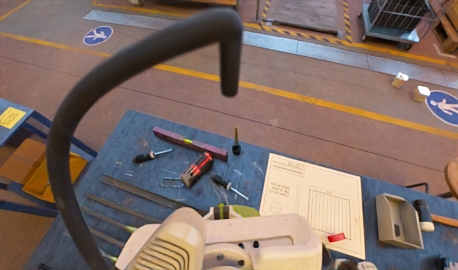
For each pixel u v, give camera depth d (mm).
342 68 2198
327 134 1747
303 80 2108
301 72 2175
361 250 615
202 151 811
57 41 2689
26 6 3347
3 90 2194
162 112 1932
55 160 61
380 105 1905
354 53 2336
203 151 807
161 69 2270
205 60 2326
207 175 768
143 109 1961
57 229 673
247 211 491
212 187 742
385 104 1910
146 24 2812
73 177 1344
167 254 86
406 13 2161
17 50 2619
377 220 658
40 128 1878
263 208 696
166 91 2080
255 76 2157
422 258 595
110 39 2650
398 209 671
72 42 2656
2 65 2451
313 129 1779
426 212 629
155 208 706
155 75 2220
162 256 86
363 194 709
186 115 1903
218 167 784
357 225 654
